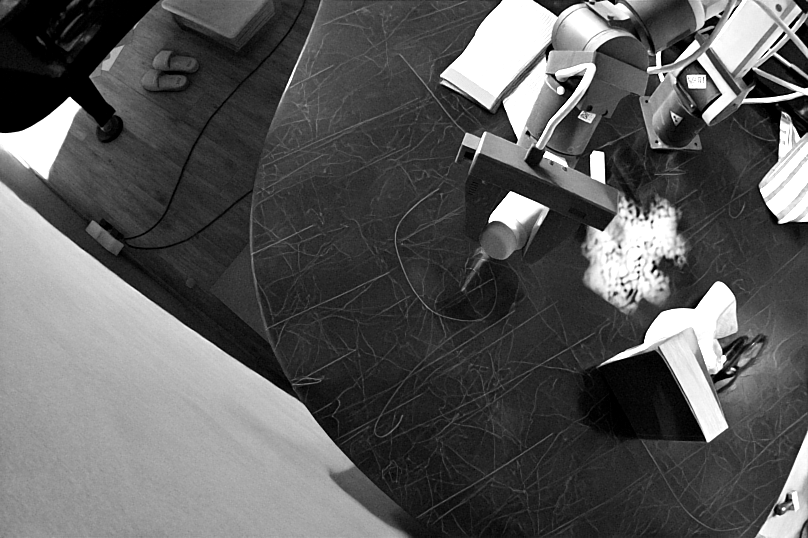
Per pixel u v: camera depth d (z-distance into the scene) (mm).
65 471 236
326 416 657
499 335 679
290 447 732
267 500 440
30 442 232
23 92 1019
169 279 1749
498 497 633
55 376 339
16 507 175
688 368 491
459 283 695
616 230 711
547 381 665
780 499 874
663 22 367
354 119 750
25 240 657
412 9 797
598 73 368
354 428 653
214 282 1745
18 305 404
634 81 385
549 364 670
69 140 1884
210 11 1816
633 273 697
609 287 693
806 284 693
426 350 675
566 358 672
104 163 1855
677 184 728
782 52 769
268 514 407
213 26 1793
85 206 1815
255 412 802
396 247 706
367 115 751
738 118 757
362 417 656
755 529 612
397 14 795
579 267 699
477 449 647
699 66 607
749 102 624
